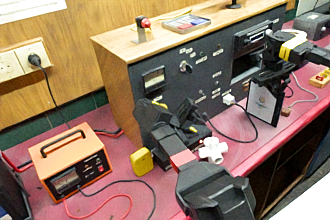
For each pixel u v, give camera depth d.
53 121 0.989
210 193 0.370
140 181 0.750
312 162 1.532
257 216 1.397
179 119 0.656
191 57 0.735
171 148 0.485
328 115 1.294
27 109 0.883
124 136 0.924
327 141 1.459
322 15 1.494
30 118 0.927
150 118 0.551
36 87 0.867
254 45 0.911
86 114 1.056
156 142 0.514
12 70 0.764
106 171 0.771
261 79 0.750
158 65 0.671
